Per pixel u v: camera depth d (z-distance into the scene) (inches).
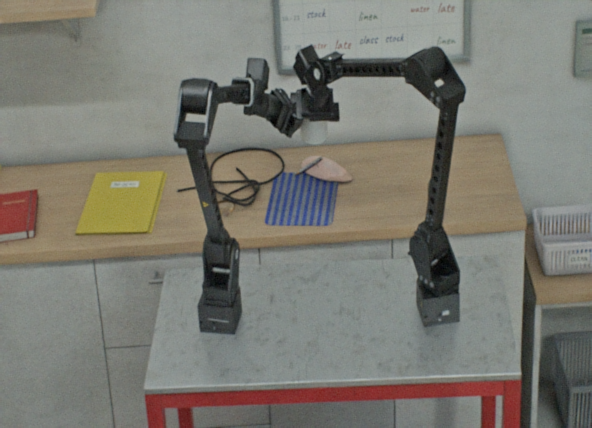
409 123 154.83
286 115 131.43
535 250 155.14
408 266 130.01
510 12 149.16
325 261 141.08
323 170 147.61
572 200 159.53
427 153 151.89
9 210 145.23
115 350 145.48
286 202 144.62
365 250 140.58
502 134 155.63
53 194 149.44
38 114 153.57
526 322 155.41
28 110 153.33
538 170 157.73
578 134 155.79
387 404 149.16
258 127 154.73
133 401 148.43
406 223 139.57
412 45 150.33
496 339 119.30
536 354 151.11
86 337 144.70
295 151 154.27
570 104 154.12
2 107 153.12
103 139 155.07
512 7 148.91
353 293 126.75
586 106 154.26
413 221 139.81
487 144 152.76
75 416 149.18
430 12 148.67
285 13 148.44
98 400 148.29
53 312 143.26
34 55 150.44
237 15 148.78
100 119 153.97
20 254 139.57
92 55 150.55
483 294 125.26
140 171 152.62
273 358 119.03
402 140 154.86
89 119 153.94
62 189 150.27
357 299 125.88
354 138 155.54
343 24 149.11
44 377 146.85
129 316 143.63
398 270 129.54
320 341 120.71
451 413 149.83
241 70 151.63
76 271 141.11
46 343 144.95
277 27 148.71
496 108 154.19
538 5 148.86
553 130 155.51
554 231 156.02
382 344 119.74
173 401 117.26
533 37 150.49
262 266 131.65
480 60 151.58
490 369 115.76
